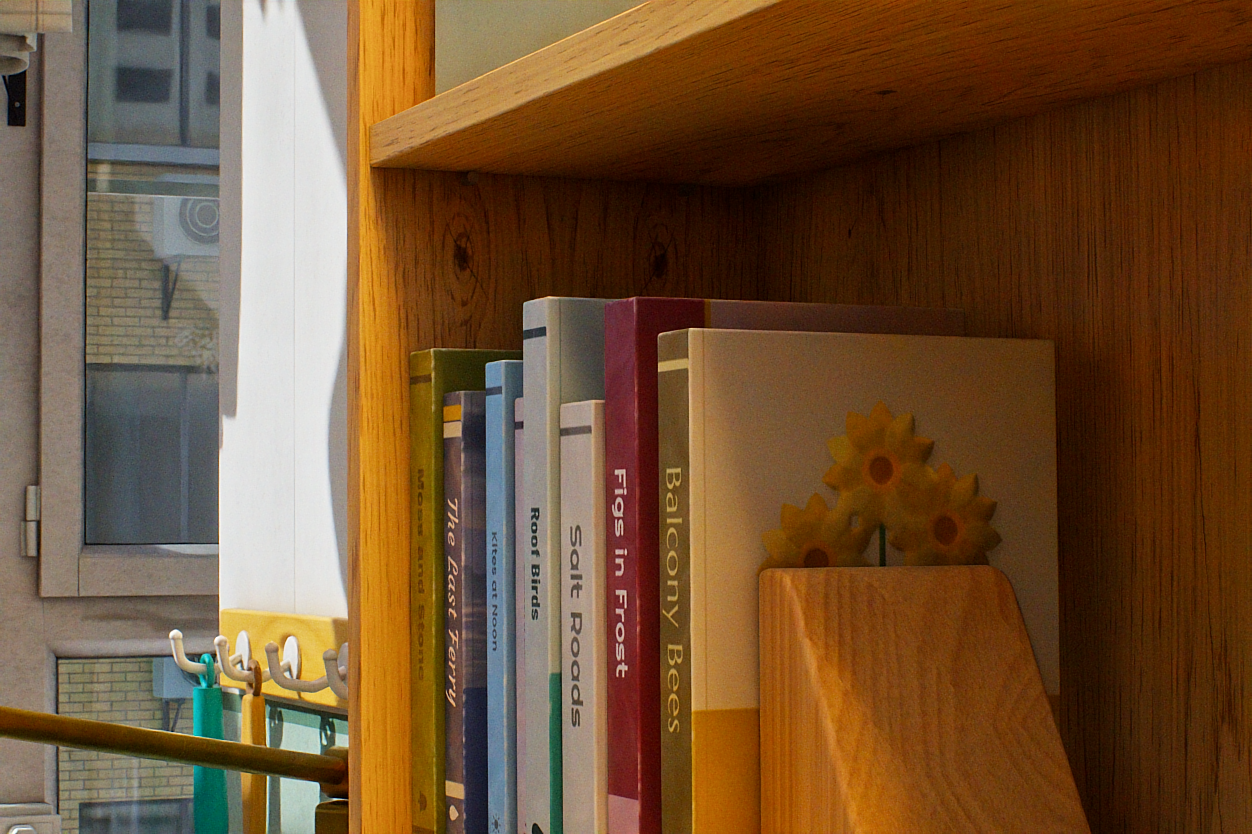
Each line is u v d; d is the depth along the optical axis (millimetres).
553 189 1131
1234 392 861
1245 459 855
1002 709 840
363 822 1079
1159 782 895
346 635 1692
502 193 1121
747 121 981
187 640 3379
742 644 855
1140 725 906
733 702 852
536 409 958
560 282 1131
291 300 1857
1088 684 935
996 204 996
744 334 861
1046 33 809
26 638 3283
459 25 1053
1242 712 854
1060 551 953
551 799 942
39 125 3323
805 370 870
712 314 913
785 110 956
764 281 1170
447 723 1060
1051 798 828
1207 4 763
